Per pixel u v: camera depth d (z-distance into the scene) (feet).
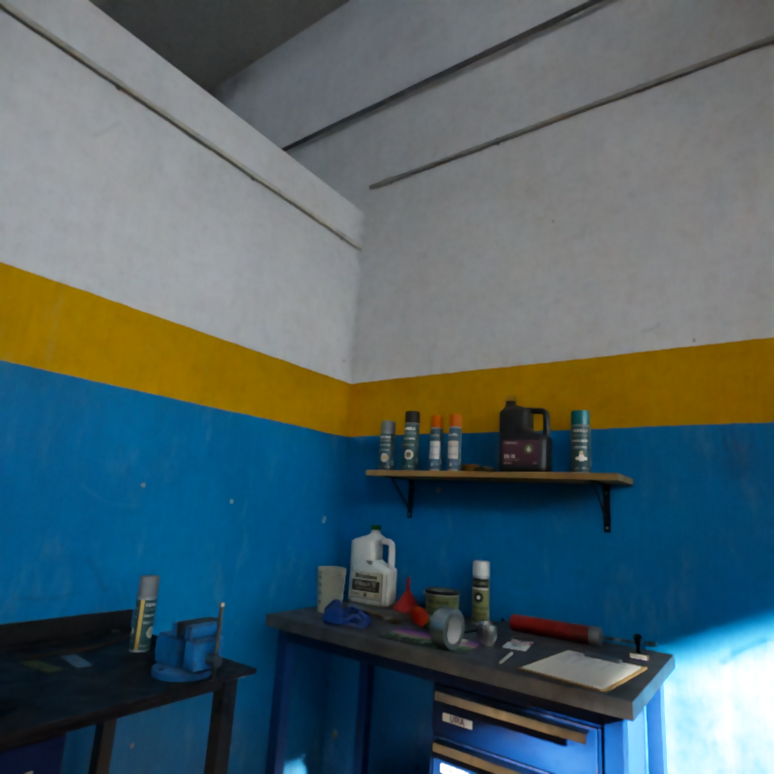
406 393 8.142
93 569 5.294
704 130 6.427
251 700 6.708
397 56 9.921
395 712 7.118
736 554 5.356
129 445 5.690
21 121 5.082
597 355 6.588
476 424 7.343
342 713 7.584
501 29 8.607
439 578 7.168
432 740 4.870
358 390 8.712
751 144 6.092
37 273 5.092
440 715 4.860
